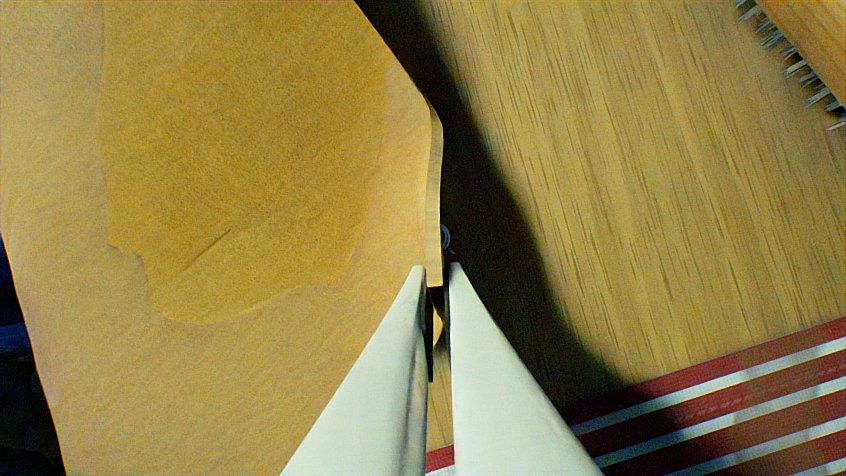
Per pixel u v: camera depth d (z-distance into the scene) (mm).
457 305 108
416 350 96
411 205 152
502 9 174
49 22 133
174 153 142
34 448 903
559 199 165
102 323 143
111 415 147
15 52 135
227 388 148
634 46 170
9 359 933
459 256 164
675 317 159
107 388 146
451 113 170
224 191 147
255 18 135
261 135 146
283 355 151
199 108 141
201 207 145
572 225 164
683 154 165
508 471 64
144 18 132
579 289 161
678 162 165
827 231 160
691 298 159
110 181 140
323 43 140
